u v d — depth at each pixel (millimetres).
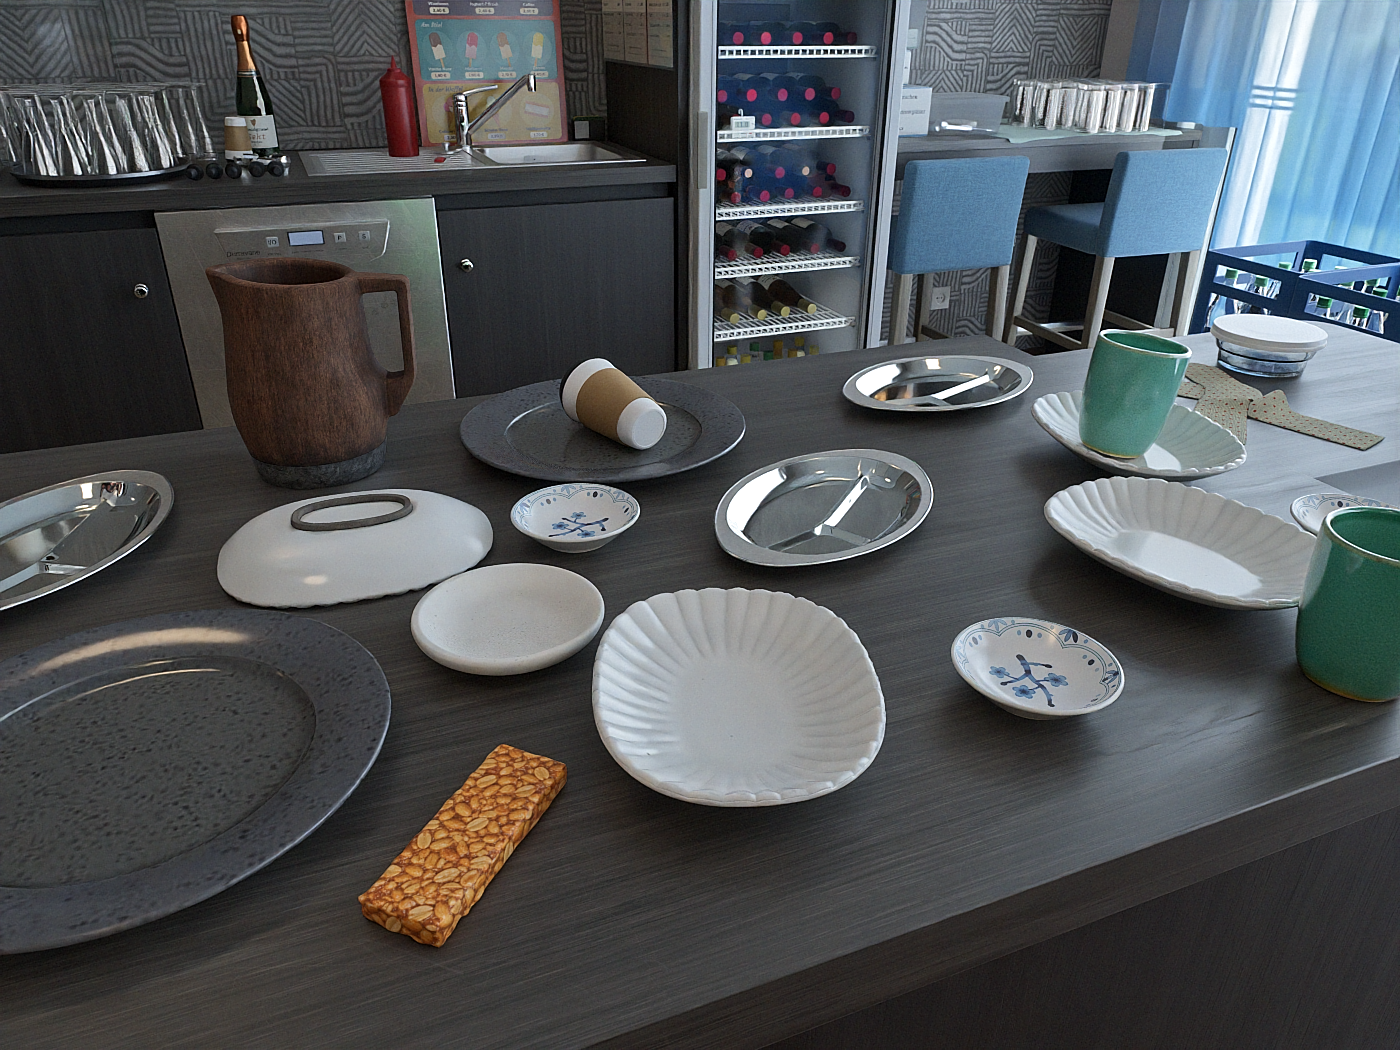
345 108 2758
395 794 534
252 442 850
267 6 2592
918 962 472
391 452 943
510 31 2802
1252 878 607
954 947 478
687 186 2601
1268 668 644
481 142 2874
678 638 638
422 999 424
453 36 2752
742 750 552
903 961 467
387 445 958
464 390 2605
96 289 2194
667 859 495
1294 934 663
